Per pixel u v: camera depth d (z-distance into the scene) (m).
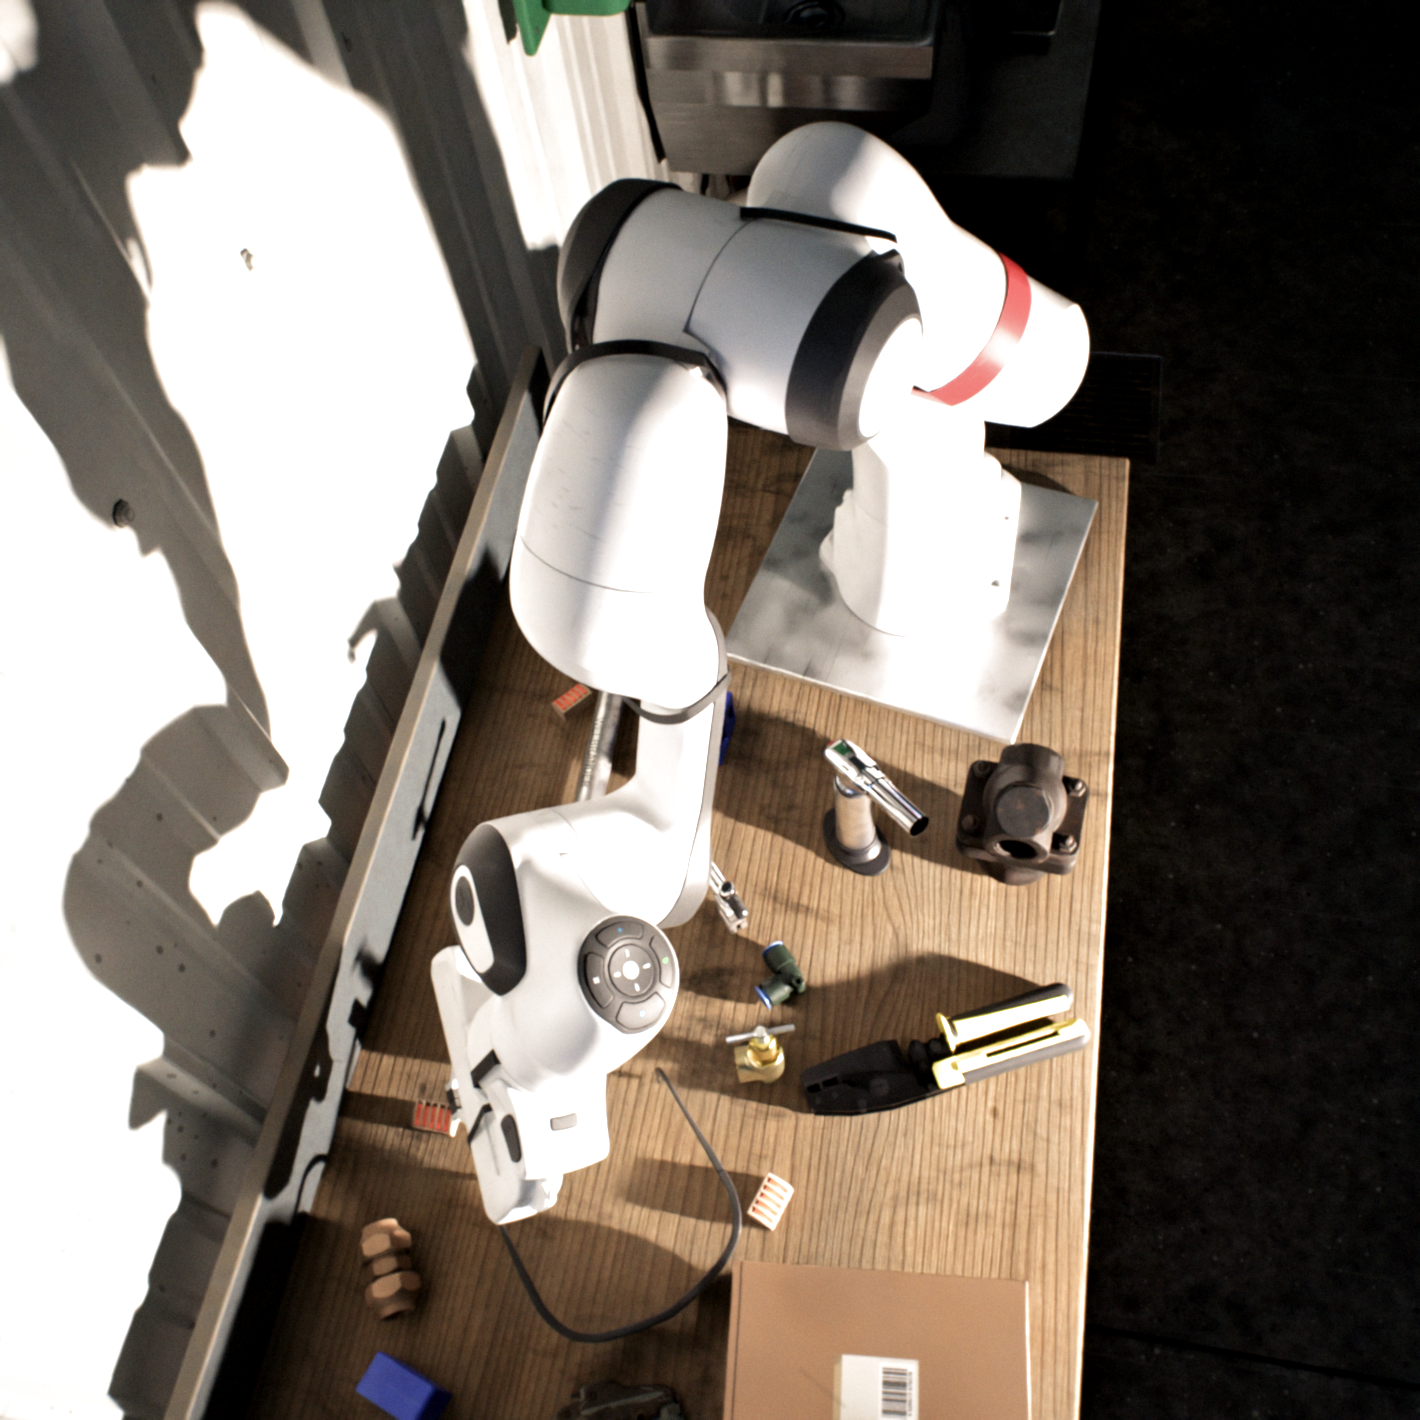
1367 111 2.918
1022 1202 1.091
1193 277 2.730
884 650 1.342
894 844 1.252
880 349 0.748
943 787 1.276
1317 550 2.388
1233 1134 1.925
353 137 1.130
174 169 0.889
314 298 1.106
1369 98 2.938
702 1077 1.163
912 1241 1.084
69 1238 0.930
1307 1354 1.783
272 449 1.076
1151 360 2.635
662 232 0.778
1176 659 2.307
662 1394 1.038
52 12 0.783
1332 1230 1.852
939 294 0.930
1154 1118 1.945
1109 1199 1.898
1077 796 1.157
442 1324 1.086
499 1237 1.114
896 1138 1.124
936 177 2.616
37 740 0.841
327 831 1.202
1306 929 2.059
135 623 0.917
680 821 0.953
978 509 1.283
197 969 1.053
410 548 1.357
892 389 0.768
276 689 1.125
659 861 0.952
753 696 1.343
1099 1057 1.994
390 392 1.269
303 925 1.220
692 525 0.769
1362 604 2.326
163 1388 1.073
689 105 1.934
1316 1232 1.853
